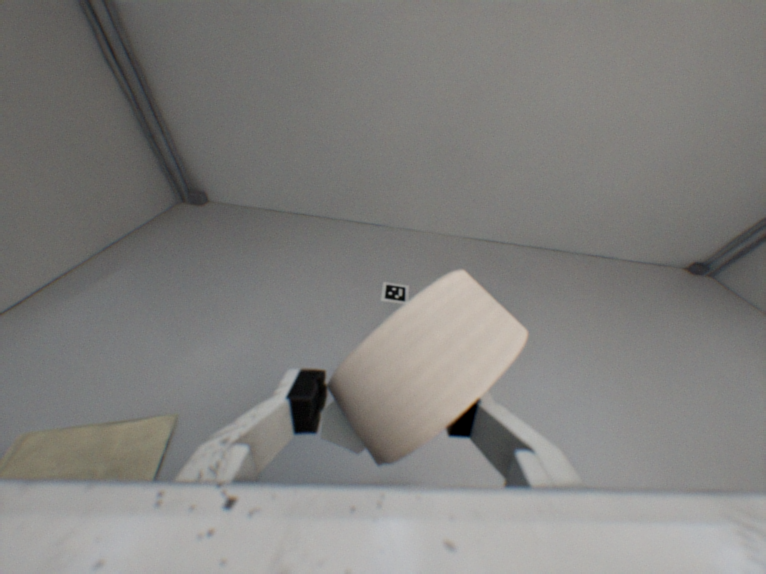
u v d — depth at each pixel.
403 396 0.073
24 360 0.293
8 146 0.320
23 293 0.350
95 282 0.390
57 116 0.363
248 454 0.064
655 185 0.553
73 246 0.401
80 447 0.238
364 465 0.264
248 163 0.553
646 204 0.585
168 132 0.516
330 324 0.394
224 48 0.421
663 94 0.442
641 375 0.405
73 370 0.293
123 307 0.364
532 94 0.449
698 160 0.514
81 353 0.308
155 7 0.391
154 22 0.403
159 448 0.247
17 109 0.323
